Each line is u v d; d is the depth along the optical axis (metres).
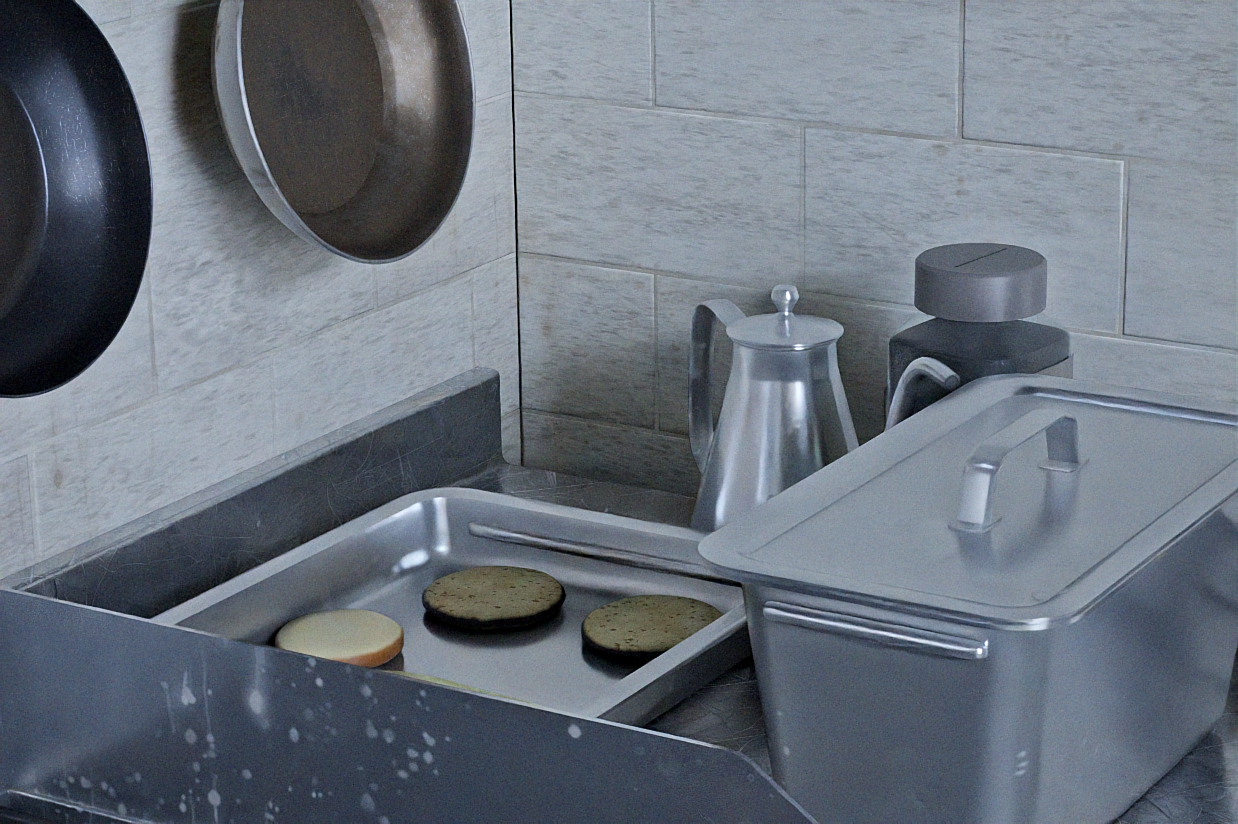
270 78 1.676
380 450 1.857
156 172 1.674
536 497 1.909
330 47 1.720
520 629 1.696
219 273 1.732
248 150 1.608
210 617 1.630
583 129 1.938
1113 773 1.423
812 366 1.727
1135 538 1.369
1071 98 1.764
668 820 1.312
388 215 1.727
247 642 1.411
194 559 1.719
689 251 1.921
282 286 1.783
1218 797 1.478
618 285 1.954
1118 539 1.382
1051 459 1.486
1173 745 1.491
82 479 1.657
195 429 1.733
